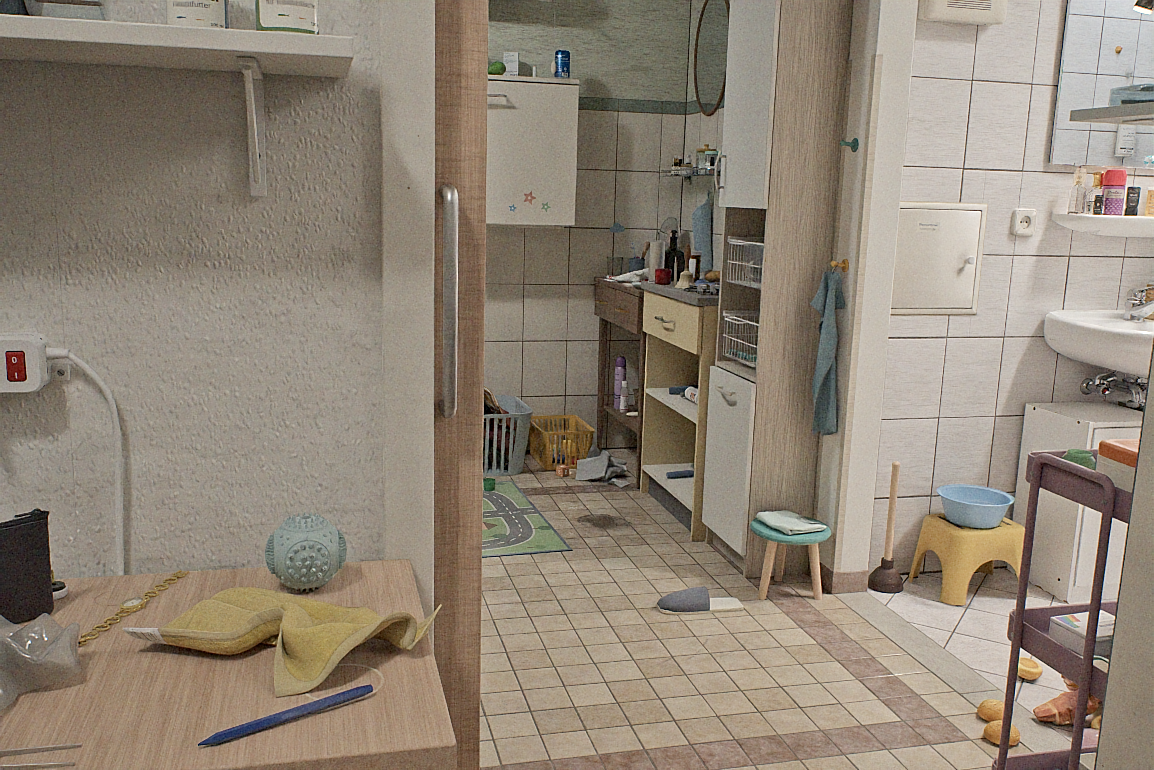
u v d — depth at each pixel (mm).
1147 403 1499
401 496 1118
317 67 944
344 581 1057
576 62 4365
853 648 2700
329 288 1069
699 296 3370
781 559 3130
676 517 3741
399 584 1054
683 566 3263
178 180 1013
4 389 974
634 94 4453
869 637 2771
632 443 4767
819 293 2963
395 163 1049
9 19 804
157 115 997
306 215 1049
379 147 1054
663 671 2538
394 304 1076
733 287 3328
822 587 3120
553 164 4235
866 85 2826
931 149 2986
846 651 2681
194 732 758
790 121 2926
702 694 2429
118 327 1026
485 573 3154
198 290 1037
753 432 3094
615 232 4551
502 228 4425
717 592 3056
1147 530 1504
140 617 956
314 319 1071
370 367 1095
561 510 3807
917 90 2939
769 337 3040
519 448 4231
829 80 2931
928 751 2203
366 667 869
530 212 4250
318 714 790
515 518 3678
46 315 1007
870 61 2803
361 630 854
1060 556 3072
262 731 763
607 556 3333
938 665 2615
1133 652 1535
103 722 769
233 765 718
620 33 4387
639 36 4410
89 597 998
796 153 2949
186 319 1040
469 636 1226
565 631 2753
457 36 1090
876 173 2843
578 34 4345
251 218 1036
